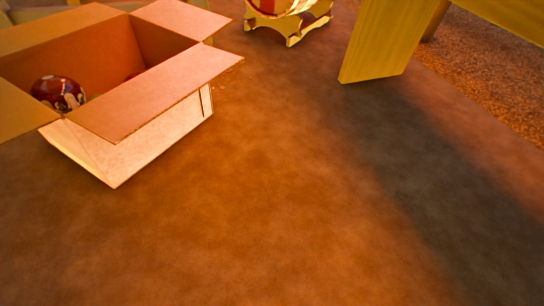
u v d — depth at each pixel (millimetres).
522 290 491
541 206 610
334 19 1180
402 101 830
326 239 533
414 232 552
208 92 671
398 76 918
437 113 802
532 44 1133
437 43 1098
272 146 682
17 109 416
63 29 575
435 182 637
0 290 447
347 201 591
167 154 648
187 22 626
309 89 842
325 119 757
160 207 558
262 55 955
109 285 459
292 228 544
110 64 676
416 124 765
